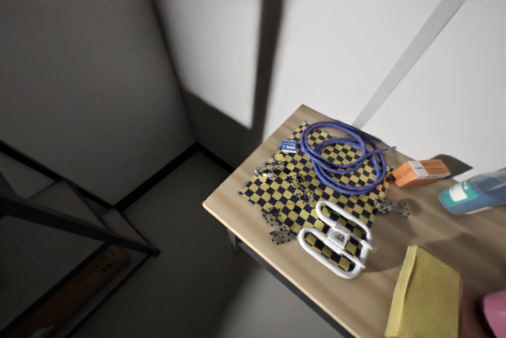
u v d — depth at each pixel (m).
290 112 0.702
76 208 0.784
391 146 0.546
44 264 0.668
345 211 0.411
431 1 0.329
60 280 0.646
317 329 1.008
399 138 0.517
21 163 0.725
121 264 0.978
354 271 0.348
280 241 0.389
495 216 0.444
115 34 0.735
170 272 1.119
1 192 0.396
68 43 0.646
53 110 0.713
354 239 0.396
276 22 0.518
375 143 0.555
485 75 0.346
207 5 0.620
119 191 1.194
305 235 0.396
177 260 1.156
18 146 0.691
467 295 0.352
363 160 0.505
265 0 0.498
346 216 0.409
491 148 0.409
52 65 0.645
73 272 0.672
